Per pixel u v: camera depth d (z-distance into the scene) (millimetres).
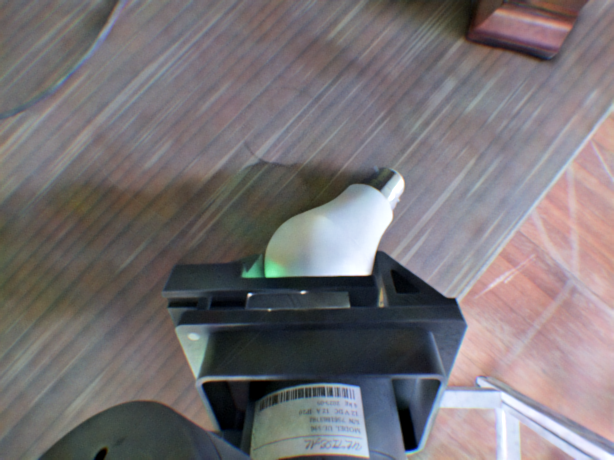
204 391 121
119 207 238
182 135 244
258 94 248
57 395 220
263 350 122
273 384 119
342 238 177
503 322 935
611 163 994
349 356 118
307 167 239
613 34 250
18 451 216
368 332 125
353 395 112
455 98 245
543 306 939
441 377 112
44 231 236
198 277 147
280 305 136
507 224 231
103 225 236
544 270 953
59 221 237
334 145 241
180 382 220
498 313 939
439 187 236
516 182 235
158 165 241
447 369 141
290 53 252
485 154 239
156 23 258
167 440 53
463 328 125
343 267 172
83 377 222
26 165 243
